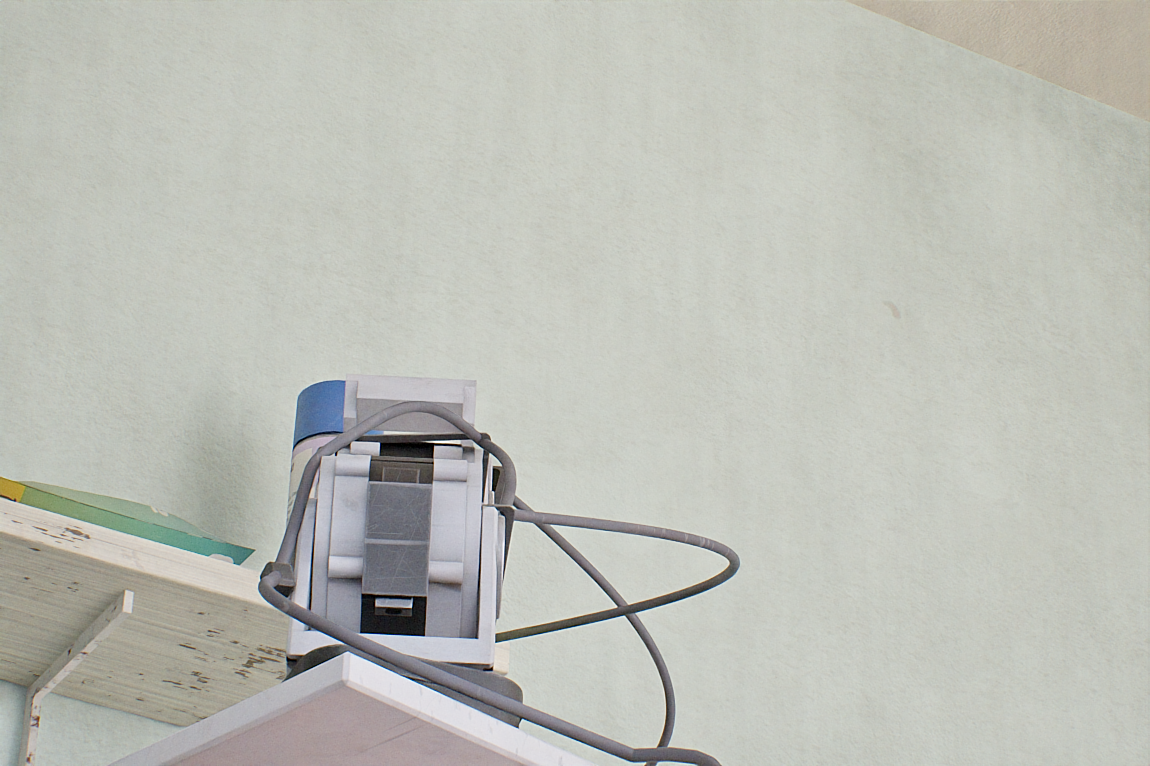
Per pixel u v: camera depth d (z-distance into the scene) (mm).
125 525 2147
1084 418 2935
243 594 2129
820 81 2967
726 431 2700
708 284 2770
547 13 2825
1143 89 3146
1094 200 3089
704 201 2815
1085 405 2944
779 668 2606
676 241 2775
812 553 2684
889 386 2825
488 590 1222
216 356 2464
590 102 2801
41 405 2361
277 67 2634
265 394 2471
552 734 2458
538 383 2618
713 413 2702
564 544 1614
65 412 2369
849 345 2823
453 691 1186
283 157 2592
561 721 1099
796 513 2697
